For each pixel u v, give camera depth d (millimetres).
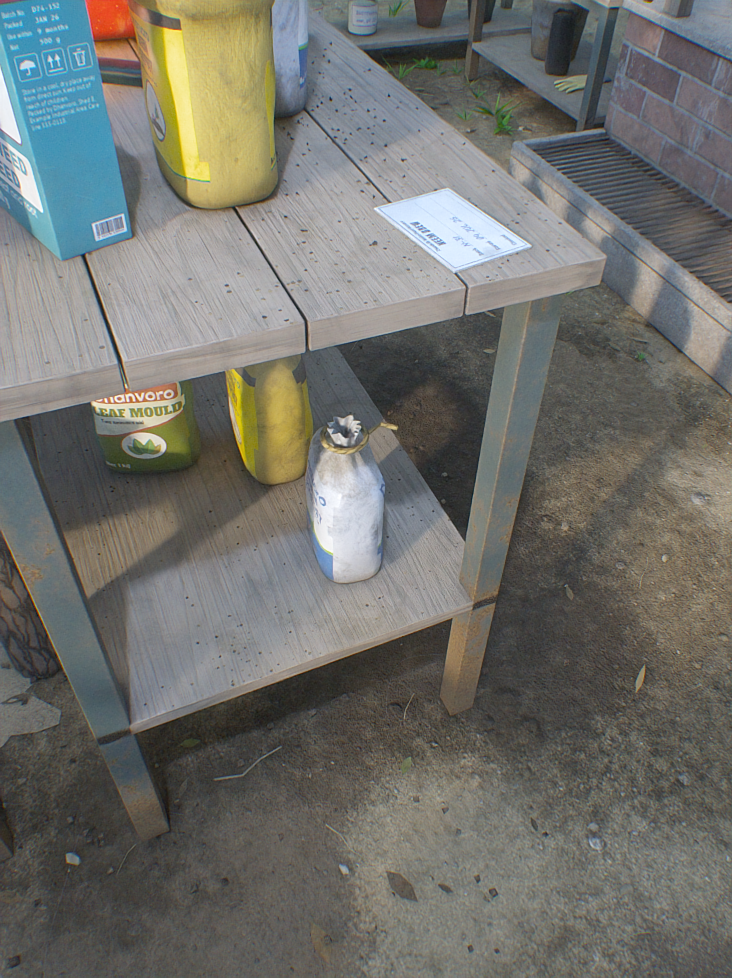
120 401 1079
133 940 1026
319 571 1072
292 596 1041
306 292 640
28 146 592
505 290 677
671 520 1580
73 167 619
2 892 1051
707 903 1086
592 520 1570
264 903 1062
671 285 1948
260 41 640
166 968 1006
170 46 623
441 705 1277
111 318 604
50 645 1241
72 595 731
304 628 1008
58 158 608
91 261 659
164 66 637
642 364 1940
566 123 2974
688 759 1233
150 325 600
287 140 842
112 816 1134
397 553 1100
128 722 902
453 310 668
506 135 2874
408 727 1250
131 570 1060
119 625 999
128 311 611
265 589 1047
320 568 1059
